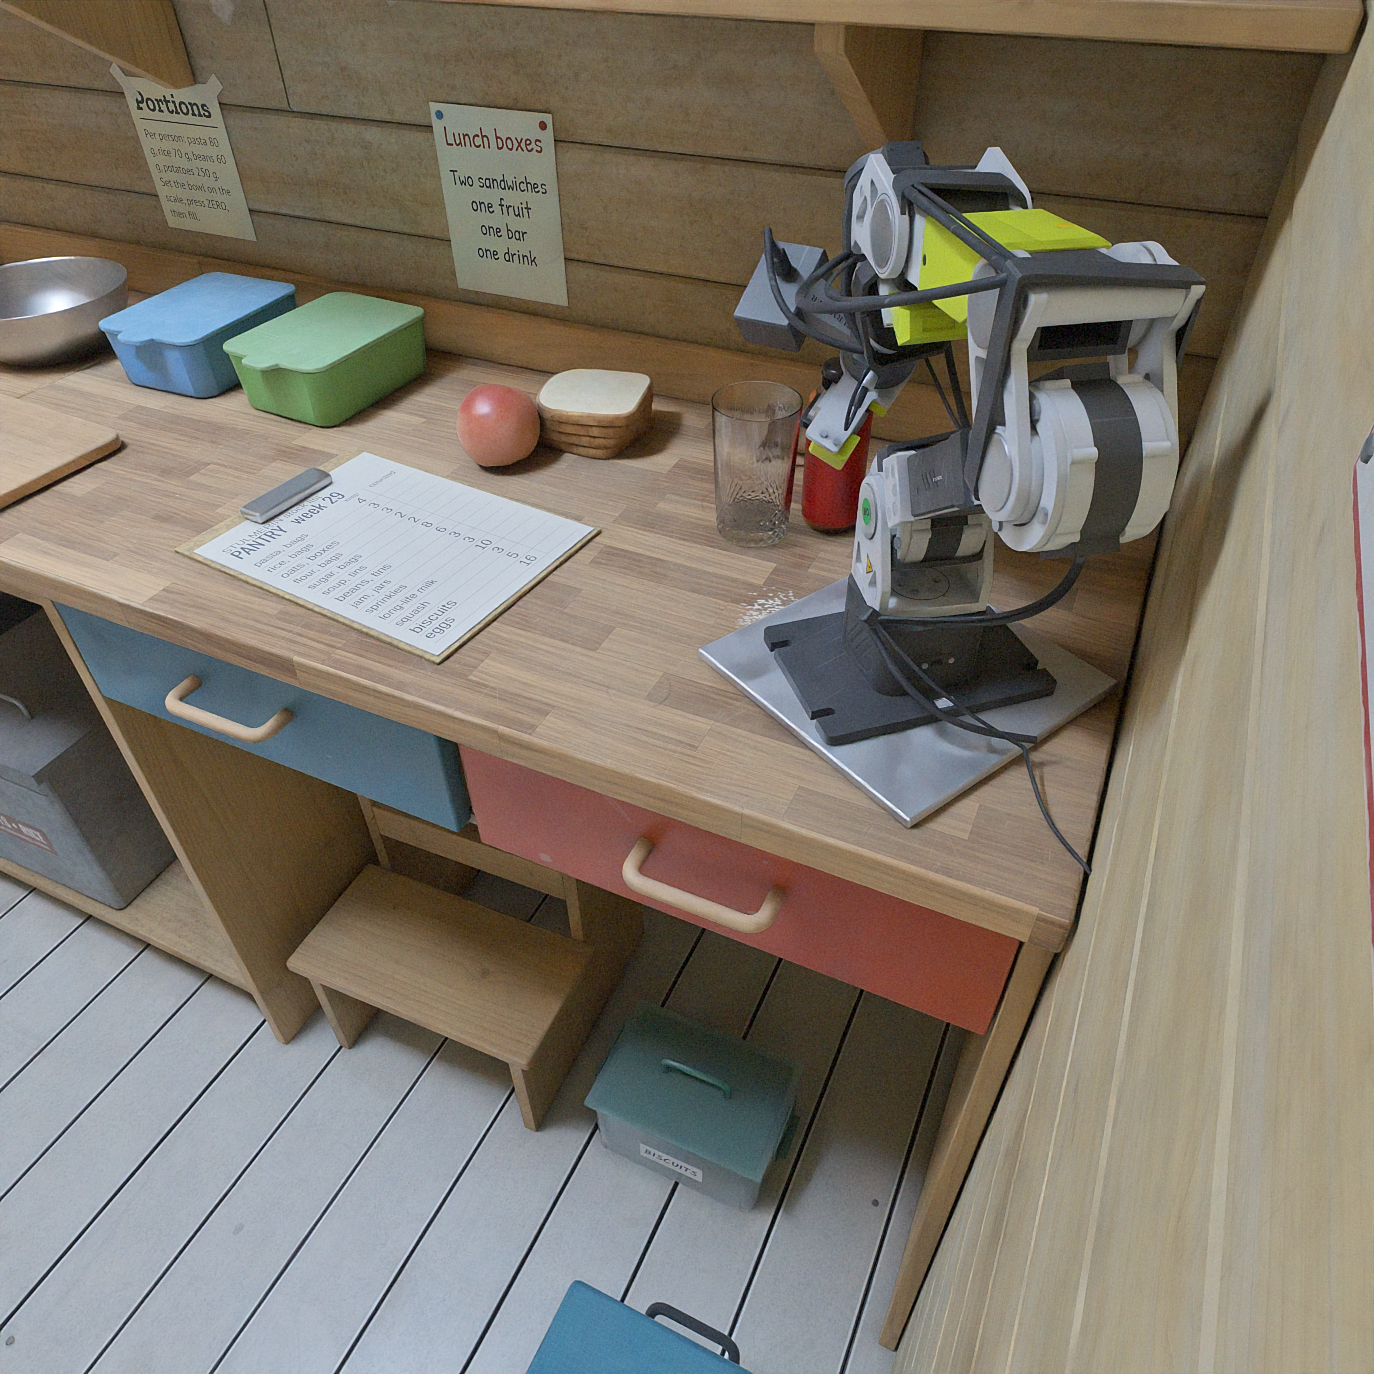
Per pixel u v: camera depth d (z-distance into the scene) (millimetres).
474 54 994
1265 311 596
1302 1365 132
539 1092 1377
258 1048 1511
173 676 948
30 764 1368
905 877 626
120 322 1112
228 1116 1433
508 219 1086
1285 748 237
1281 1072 173
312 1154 1391
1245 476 459
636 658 775
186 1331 1231
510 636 797
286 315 1121
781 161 931
